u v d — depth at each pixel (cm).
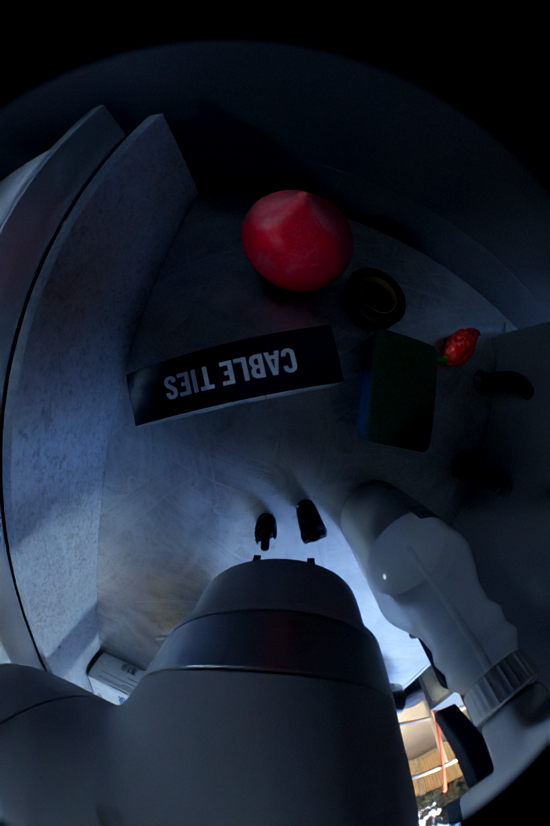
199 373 17.5
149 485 25.4
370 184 11.8
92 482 24.2
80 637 26.9
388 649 25.3
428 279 16.2
